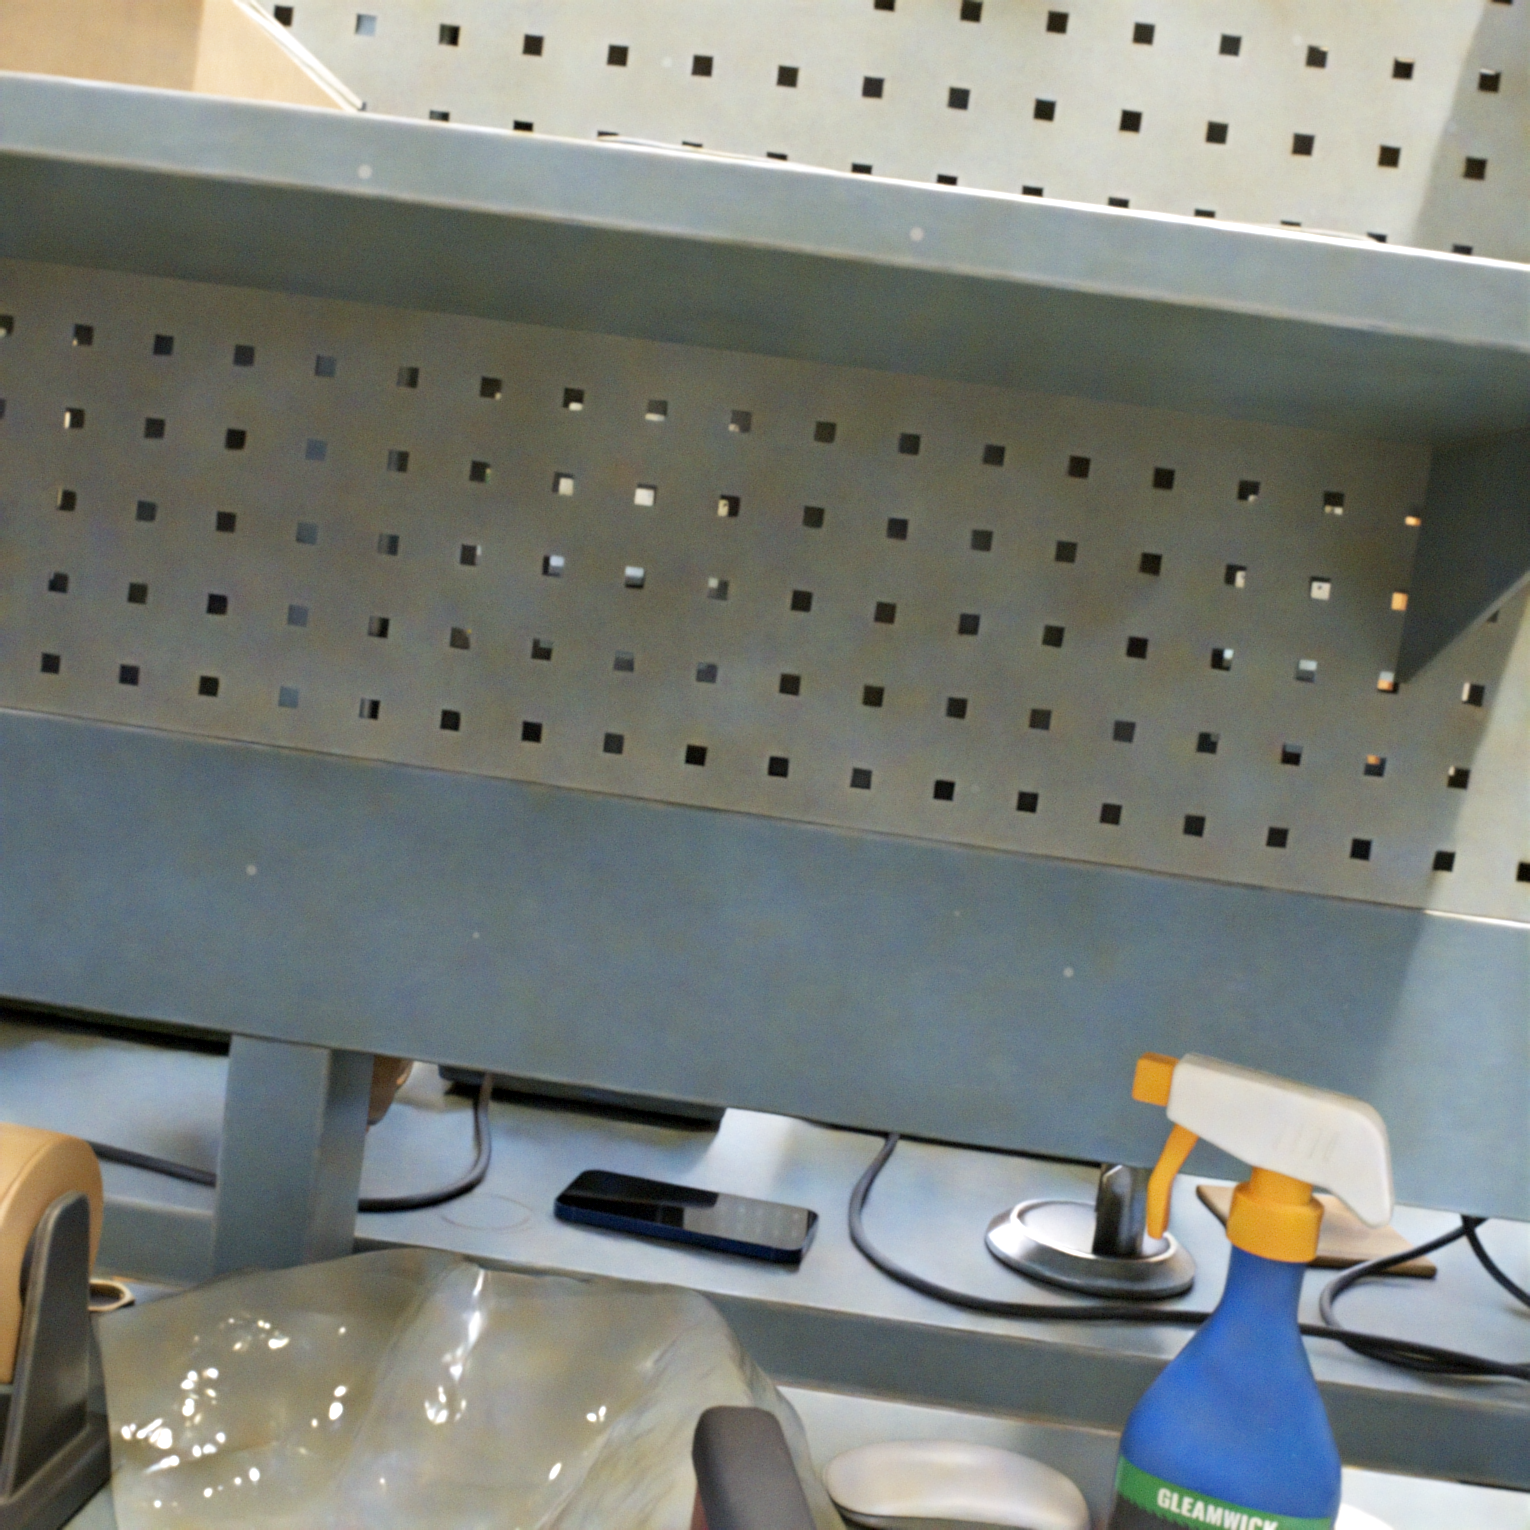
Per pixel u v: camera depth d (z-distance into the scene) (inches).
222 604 36.72
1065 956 32.69
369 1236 38.08
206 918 33.44
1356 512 31.68
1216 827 32.36
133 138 21.16
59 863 33.48
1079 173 31.34
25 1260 24.99
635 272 24.11
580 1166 44.16
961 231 20.79
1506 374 22.37
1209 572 31.91
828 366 31.89
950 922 32.74
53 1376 25.69
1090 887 32.54
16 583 33.02
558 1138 45.99
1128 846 32.47
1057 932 32.66
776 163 21.28
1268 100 31.05
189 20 21.75
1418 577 31.22
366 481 32.51
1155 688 32.17
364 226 23.25
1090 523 31.93
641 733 32.72
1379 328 20.67
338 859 33.19
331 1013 33.50
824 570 32.25
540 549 32.47
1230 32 30.97
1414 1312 41.81
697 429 32.12
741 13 31.36
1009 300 22.18
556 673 32.68
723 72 31.47
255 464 32.58
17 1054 46.51
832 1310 37.67
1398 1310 41.81
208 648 32.96
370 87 31.80
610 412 32.17
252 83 23.82
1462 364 22.10
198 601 32.89
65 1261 25.58
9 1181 24.48
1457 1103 32.60
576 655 32.63
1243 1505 25.40
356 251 25.65
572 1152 45.09
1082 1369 37.52
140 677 33.08
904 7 31.21
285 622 32.84
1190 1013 32.68
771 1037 33.12
